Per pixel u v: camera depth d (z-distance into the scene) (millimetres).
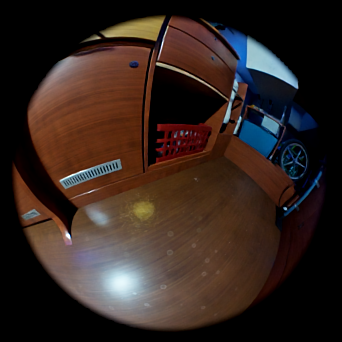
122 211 321
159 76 225
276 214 339
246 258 185
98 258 153
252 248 215
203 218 350
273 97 296
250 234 276
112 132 210
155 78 251
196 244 264
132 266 175
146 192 413
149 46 66
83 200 265
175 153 473
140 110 215
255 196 480
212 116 504
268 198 475
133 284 121
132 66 105
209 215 363
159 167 431
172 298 93
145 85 176
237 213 374
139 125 246
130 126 232
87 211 270
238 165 750
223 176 592
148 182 450
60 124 87
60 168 143
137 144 286
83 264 102
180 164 507
